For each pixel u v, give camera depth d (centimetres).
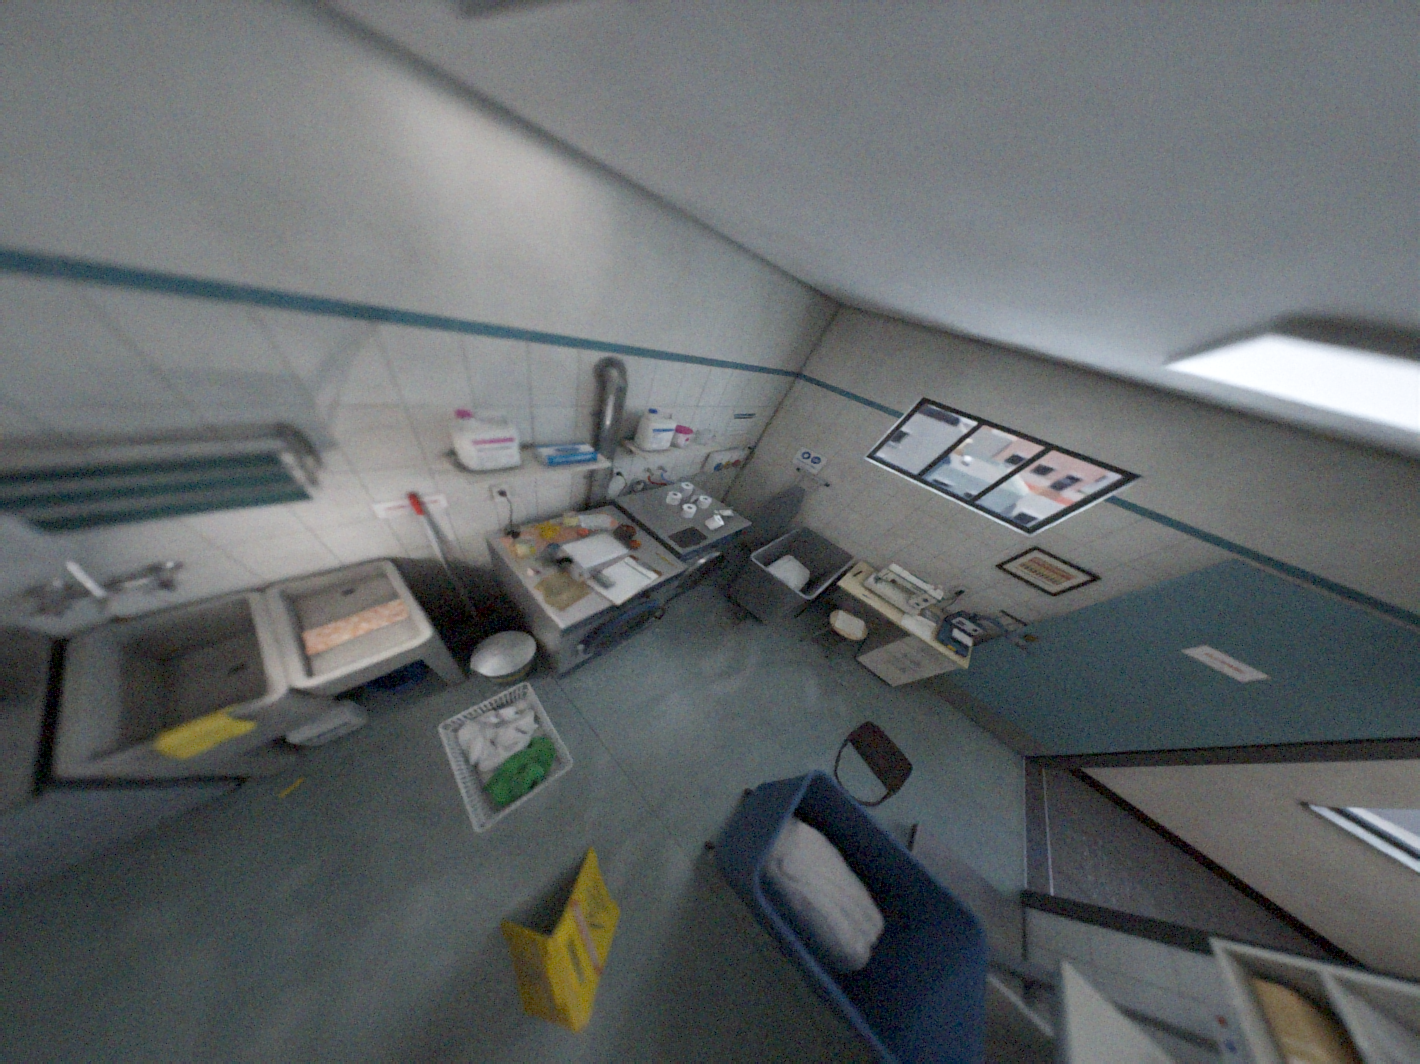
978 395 184.4
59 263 56.4
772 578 227.2
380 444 108.4
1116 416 155.6
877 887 138.4
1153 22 21.4
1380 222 30.0
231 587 114.0
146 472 70.3
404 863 124.3
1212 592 146.5
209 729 87.1
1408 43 18.6
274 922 107.6
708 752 183.1
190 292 66.1
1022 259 61.7
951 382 189.7
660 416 170.6
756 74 37.5
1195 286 51.1
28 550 56.8
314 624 121.6
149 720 97.5
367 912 113.7
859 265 104.0
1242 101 24.1
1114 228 43.6
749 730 198.9
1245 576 138.8
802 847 129.4
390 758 146.5
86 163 51.9
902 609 231.6
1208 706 162.4
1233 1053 97.3
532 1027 105.0
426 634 121.7
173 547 95.7
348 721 141.6
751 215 89.9
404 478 122.1
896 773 199.4
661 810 157.3
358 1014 99.3
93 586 85.2
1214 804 191.5
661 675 212.0
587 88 52.6
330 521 117.5
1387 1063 74.3
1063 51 24.8
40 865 91.2
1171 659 164.1
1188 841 207.4
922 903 123.6
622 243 106.9
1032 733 223.9
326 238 71.1
